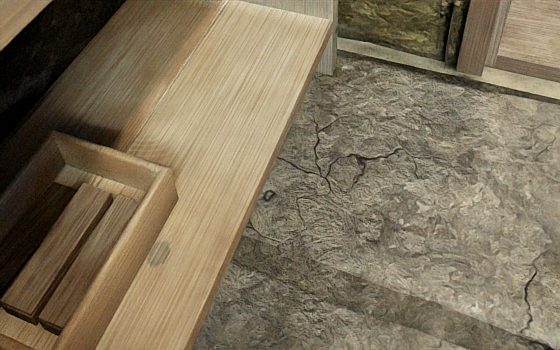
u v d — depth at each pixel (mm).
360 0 913
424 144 830
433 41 913
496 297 667
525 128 843
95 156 634
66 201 632
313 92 914
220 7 892
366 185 785
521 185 774
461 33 900
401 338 639
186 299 563
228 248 600
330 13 852
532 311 654
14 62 729
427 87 911
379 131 851
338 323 653
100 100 760
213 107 743
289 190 785
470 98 890
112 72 798
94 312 517
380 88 913
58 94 772
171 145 701
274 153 693
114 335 541
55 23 788
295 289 685
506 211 747
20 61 738
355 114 878
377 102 893
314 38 830
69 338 486
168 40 841
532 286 674
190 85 773
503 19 869
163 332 541
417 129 851
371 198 770
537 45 965
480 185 777
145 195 583
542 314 651
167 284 575
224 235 611
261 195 782
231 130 714
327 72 932
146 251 592
